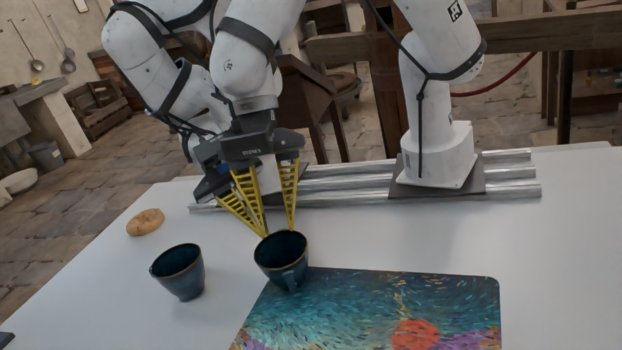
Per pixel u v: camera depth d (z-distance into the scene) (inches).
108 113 201.33
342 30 201.09
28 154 169.81
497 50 53.25
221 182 30.08
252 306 27.22
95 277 34.67
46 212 137.60
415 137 31.74
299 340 23.83
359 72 186.83
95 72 218.03
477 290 23.79
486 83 139.70
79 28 211.06
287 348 23.56
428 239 28.60
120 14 26.55
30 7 188.83
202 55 164.13
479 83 141.24
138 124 202.44
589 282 22.58
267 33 21.83
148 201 44.68
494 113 119.39
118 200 131.51
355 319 24.13
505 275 24.34
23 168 181.19
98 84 210.96
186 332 26.69
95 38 219.46
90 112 204.85
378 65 59.75
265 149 22.20
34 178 160.44
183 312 28.37
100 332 28.73
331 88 88.24
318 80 81.25
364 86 168.55
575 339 20.06
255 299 27.71
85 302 32.07
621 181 28.93
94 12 220.01
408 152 31.86
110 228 41.50
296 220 34.58
